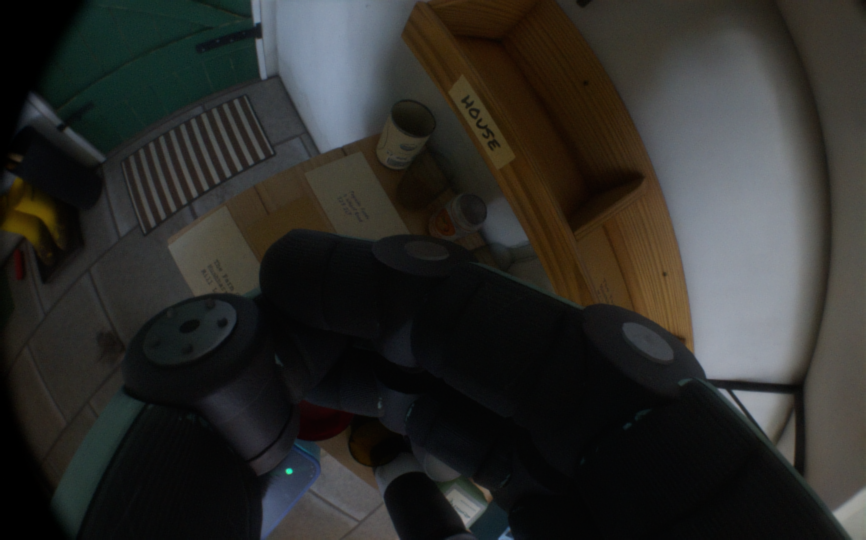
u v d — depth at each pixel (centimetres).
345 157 35.1
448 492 32.0
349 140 68.2
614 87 18.8
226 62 54.0
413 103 32.1
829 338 10.2
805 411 13.1
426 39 14.7
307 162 31.6
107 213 35.3
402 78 37.9
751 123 11.9
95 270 31.9
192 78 46.5
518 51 22.1
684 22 10.6
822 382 10.4
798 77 6.2
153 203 50.4
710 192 18.5
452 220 35.0
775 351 18.6
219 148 68.0
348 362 5.3
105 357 32.3
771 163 12.2
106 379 30.9
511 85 21.9
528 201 19.1
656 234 24.8
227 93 67.2
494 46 21.4
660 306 29.4
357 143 36.5
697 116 15.4
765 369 20.5
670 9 10.6
